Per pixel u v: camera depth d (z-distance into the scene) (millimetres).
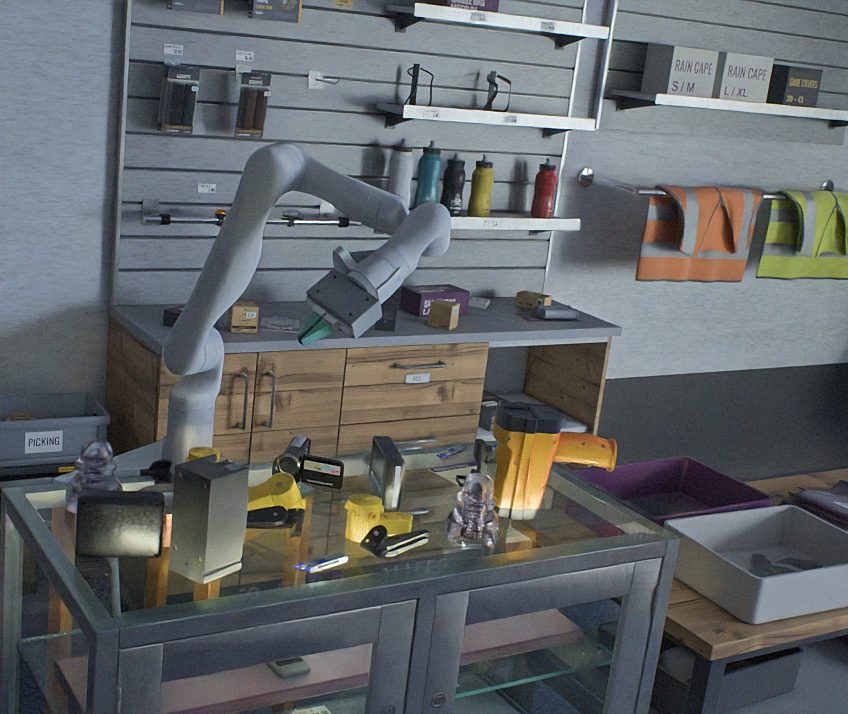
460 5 3790
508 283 4381
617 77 4366
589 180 4429
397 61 3896
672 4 4398
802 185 5063
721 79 4391
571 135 4378
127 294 3656
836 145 5099
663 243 4380
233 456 3522
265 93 3560
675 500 2778
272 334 3529
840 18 4851
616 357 4803
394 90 3920
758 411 5329
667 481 2798
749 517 2523
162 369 3329
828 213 4666
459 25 3989
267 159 2209
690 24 4467
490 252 4300
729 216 4409
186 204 3683
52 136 3443
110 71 3474
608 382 4819
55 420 3349
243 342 3413
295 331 3583
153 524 1734
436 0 3805
